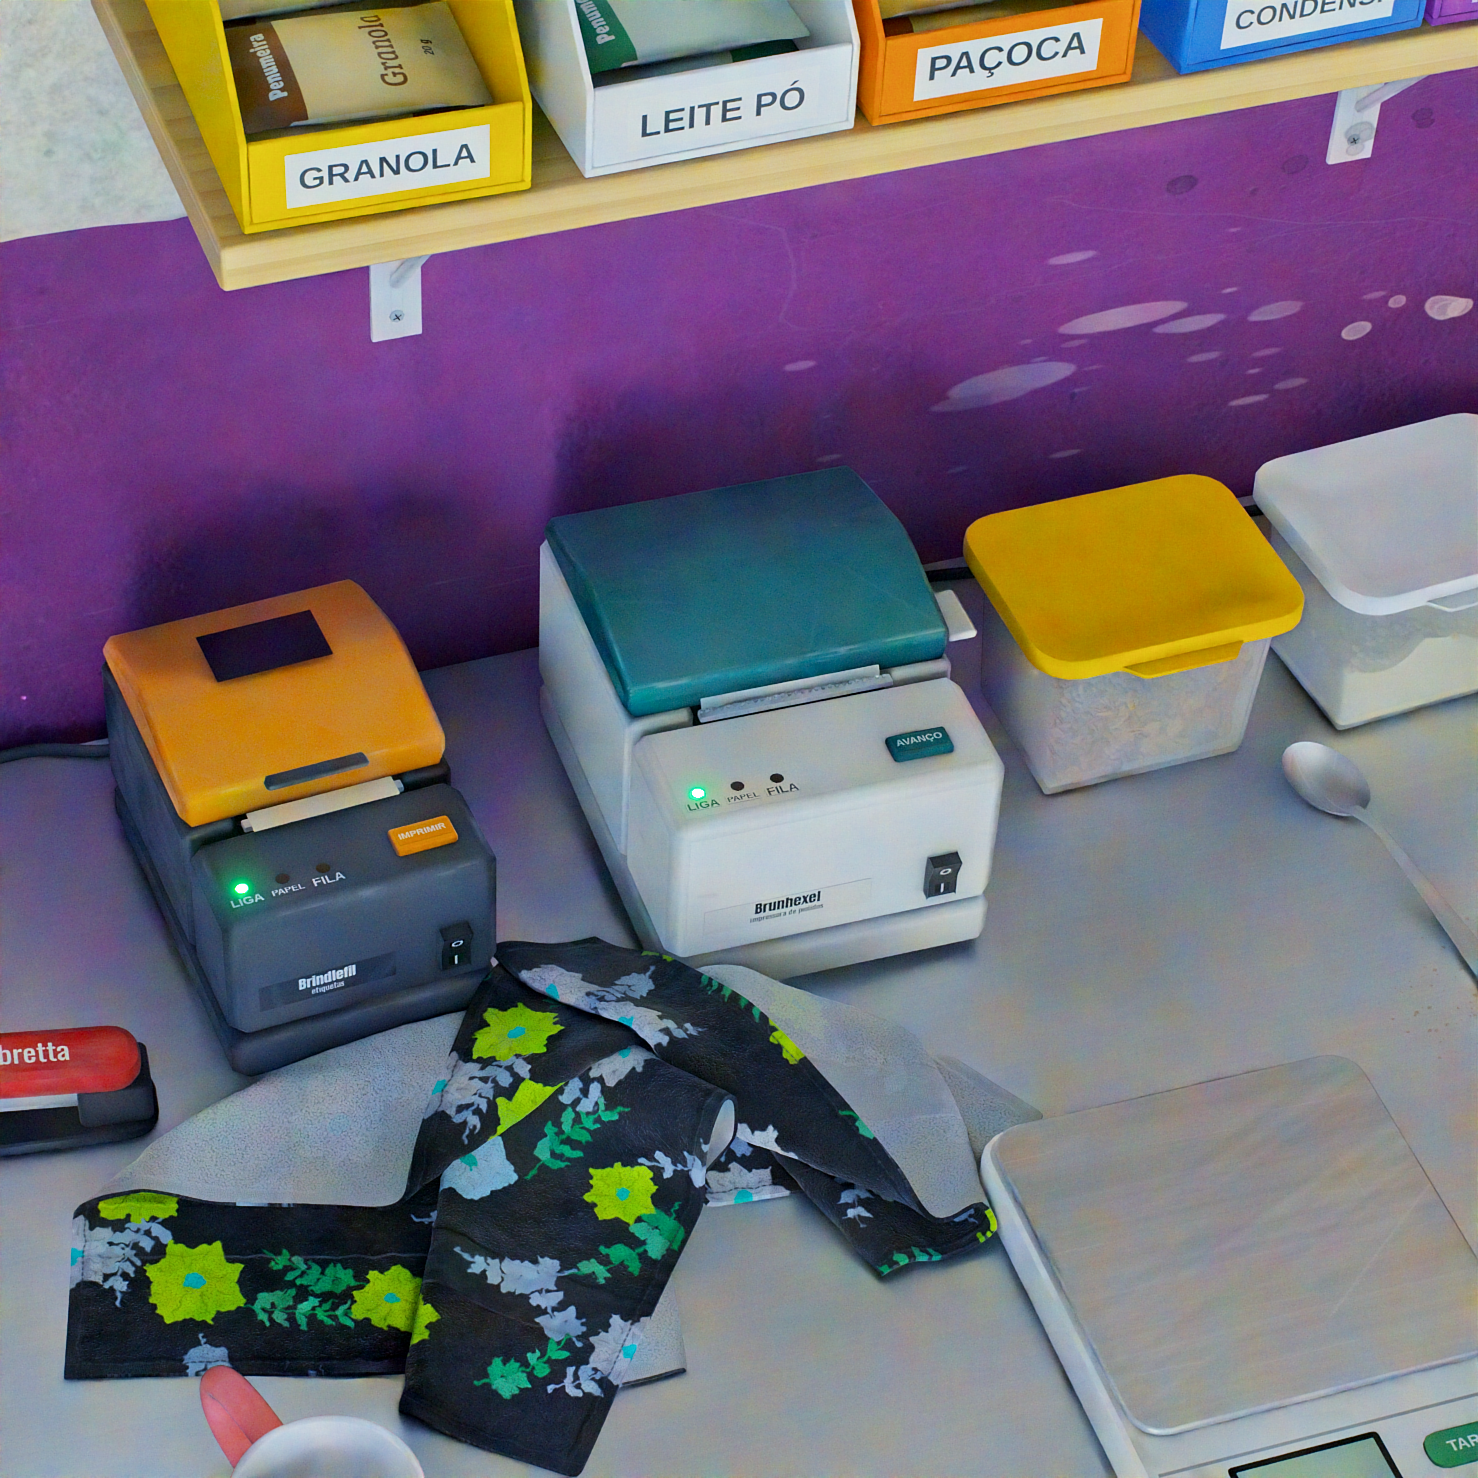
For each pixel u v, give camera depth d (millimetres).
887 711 1569
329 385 1624
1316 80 1435
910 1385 1451
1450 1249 1470
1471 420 1753
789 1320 1472
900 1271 1492
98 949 1603
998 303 1731
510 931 1621
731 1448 1426
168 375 1590
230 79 1287
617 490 1726
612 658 1561
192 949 1570
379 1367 1444
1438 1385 1428
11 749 1683
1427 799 1705
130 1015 1576
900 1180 1493
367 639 1565
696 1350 1459
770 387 1716
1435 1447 1405
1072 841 1676
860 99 1383
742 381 1708
